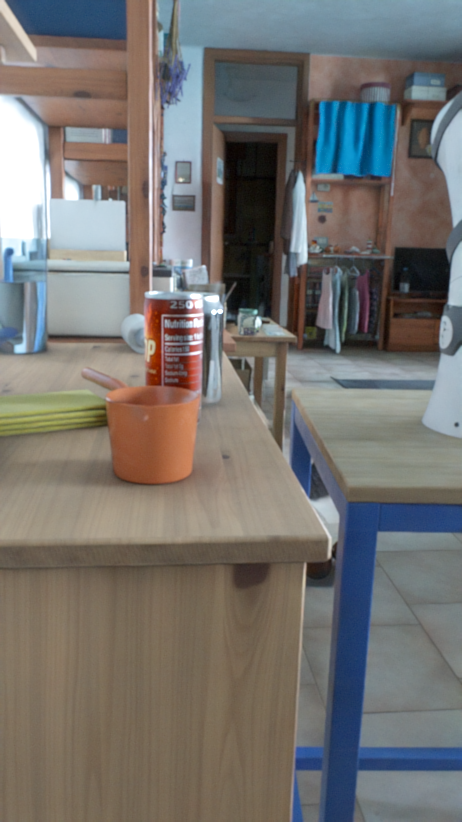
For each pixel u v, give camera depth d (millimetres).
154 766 433
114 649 410
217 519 413
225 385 820
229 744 434
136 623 408
